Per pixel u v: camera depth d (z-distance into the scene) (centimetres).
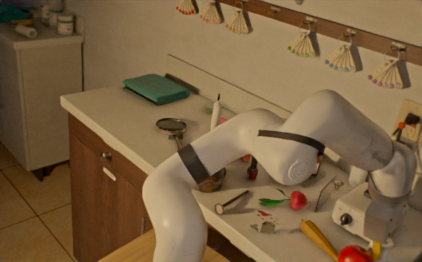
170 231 61.8
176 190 67.0
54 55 226.5
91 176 156.2
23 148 240.0
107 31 214.9
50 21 235.6
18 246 206.1
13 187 246.3
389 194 77.3
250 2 141.3
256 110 72.8
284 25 135.3
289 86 139.7
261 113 71.5
